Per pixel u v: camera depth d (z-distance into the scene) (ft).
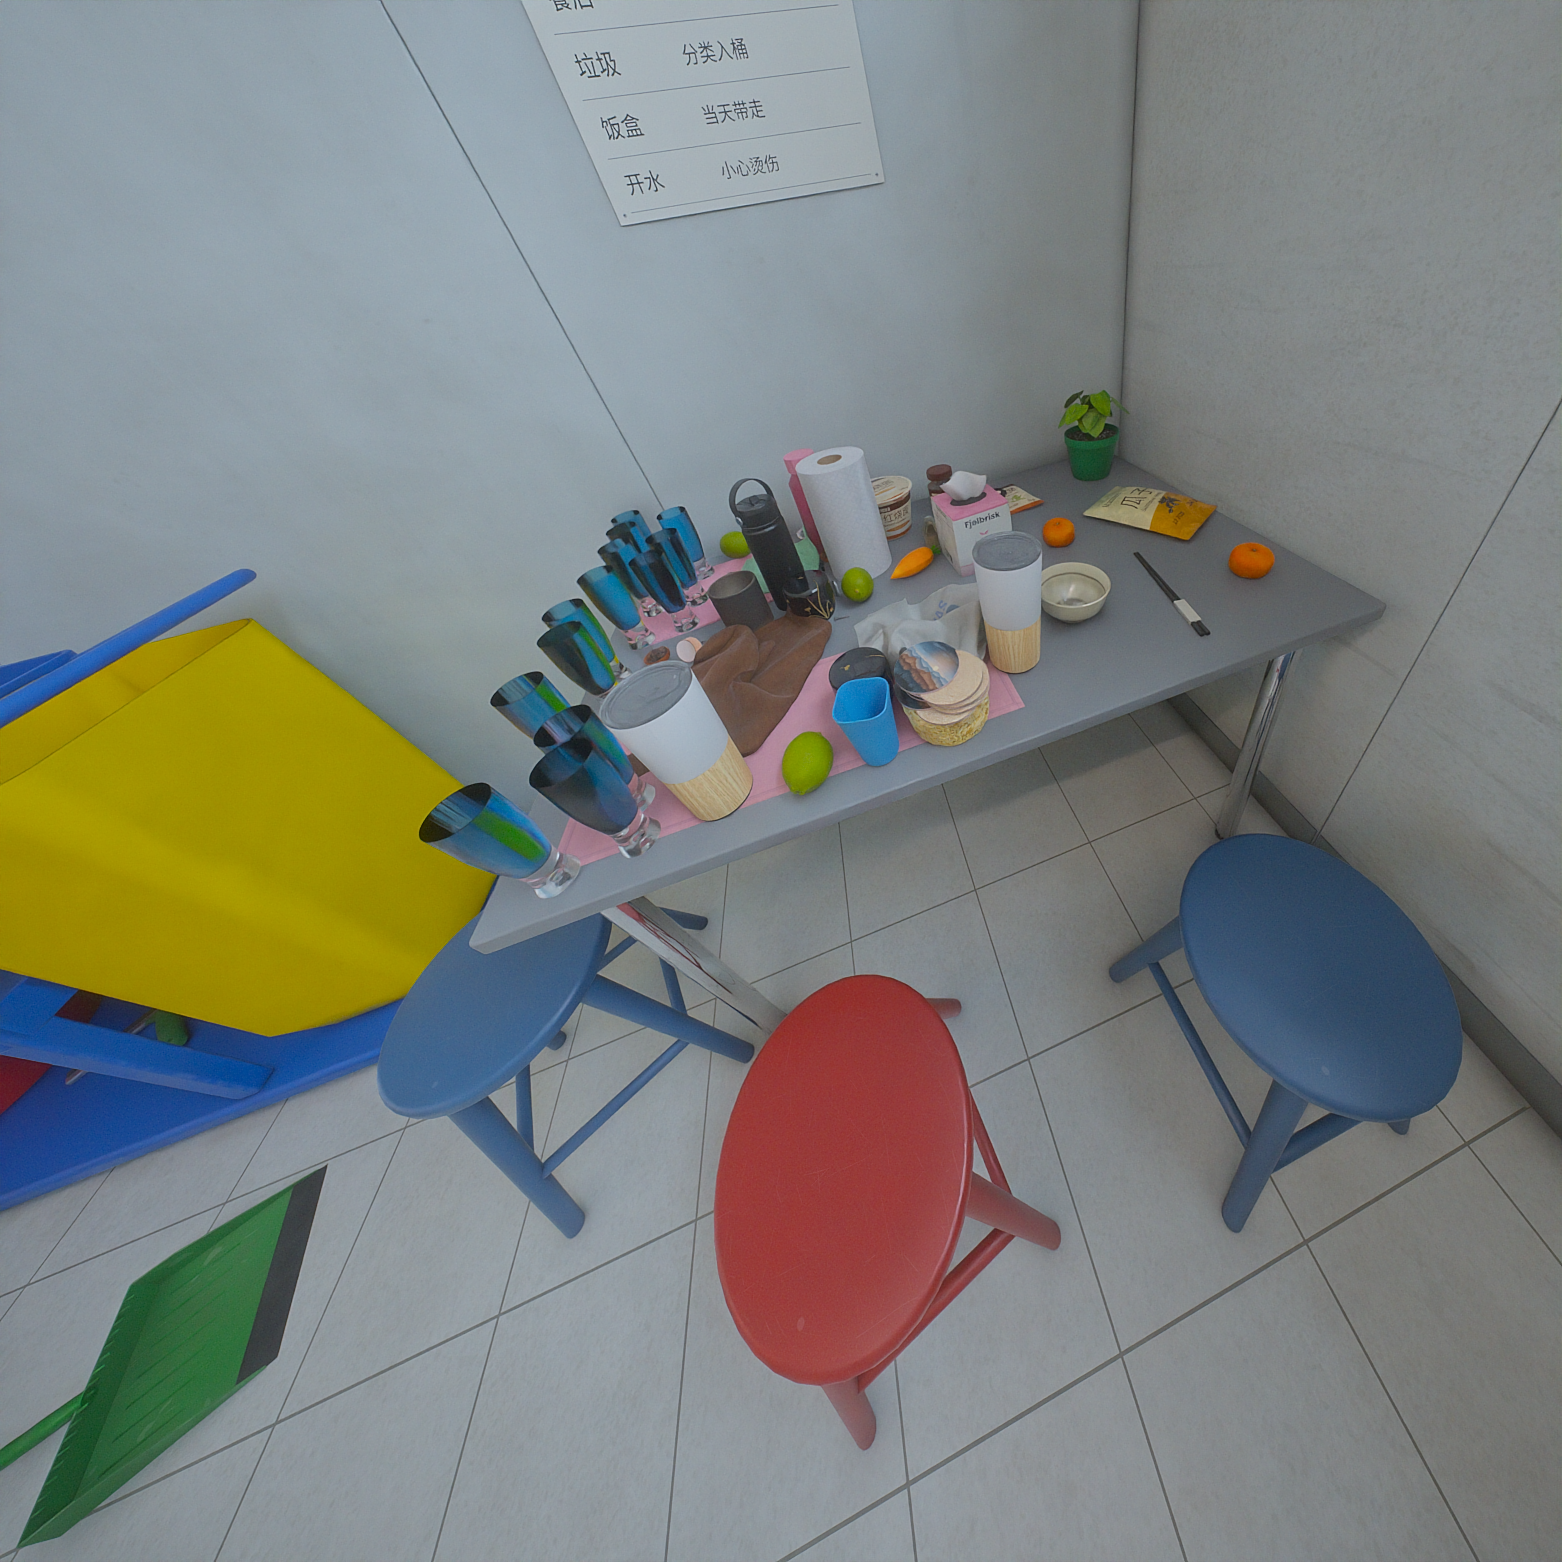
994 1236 2.098
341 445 2.789
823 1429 2.083
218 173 2.183
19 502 2.531
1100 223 3.354
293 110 2.155
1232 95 2.457
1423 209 1.875
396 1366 2.376
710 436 3.329
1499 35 1.570
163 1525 2.136
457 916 3.364
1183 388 3.379
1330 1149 2.473
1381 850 2.917
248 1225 2.838
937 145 2.876
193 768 2.355
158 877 2.204
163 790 2.244
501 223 2.521
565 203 2.550
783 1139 1.794
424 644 3.484
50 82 1.953
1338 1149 2.470
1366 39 1.891
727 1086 3.018
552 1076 3.189
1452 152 1.753
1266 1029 1.829
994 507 2.783
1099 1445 1.968
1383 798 2.800
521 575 3.435
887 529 3.386
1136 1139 2.597
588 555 3.498
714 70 2.452
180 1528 2.125
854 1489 1.972
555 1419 2.198
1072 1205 2.456
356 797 2.980
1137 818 3.953
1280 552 2.680
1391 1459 1.863
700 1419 2.144
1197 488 3.536
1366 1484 1.835
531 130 2.387
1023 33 2.732
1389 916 2.044
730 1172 1.743
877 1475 1.987
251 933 2.494
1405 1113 1.621
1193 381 3.271
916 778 1.890
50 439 2.449
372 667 3.461
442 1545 2.008
